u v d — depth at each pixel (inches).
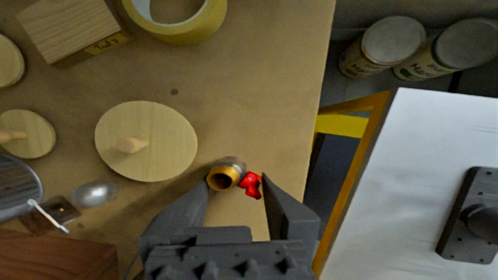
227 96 7.38
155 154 7.72
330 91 34.36
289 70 6.91
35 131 8.20
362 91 33.71
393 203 9.95
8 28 7.90
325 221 26.34
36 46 7.17
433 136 9.05
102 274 8.91
